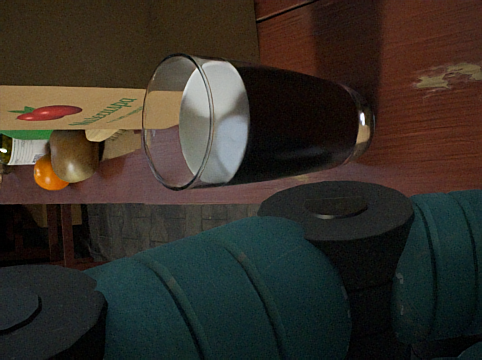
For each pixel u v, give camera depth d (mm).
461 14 338
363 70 406
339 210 95
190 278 79
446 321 92
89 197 901
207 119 356
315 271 84
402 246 90
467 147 342
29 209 3284
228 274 80
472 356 114
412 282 90
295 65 461
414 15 367
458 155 348
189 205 2312
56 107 450
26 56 384
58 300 73
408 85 375
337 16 422
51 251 2963
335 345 85
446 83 352
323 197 101
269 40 484
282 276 82
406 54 375
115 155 819
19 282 78
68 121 508
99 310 71
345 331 86
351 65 414
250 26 494
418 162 372
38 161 928
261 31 492
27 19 390
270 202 102
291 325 80
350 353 93
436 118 359
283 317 80
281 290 81
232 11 486
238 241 86
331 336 84
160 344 72
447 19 347
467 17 335
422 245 91
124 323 72
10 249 3688
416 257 90
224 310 77
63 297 74
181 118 379
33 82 381
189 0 464
